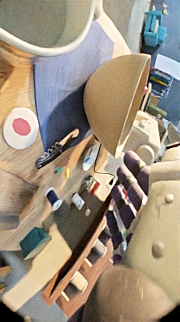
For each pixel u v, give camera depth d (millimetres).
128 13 885
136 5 880
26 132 101
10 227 107
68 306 89
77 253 265
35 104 100
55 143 162
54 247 270
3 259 156
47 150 154
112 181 512
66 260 239
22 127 93
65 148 181
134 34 1393
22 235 166
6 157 88
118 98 86
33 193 159
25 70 70
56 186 233
